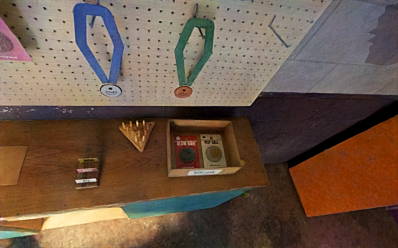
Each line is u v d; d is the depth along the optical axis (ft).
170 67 1.869
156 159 2.438
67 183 2.084
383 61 2.435
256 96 2.544
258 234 4.956
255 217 5.154
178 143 2.595
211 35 1.394
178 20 1.470
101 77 1.574
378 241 5.602
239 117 3.087
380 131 3.646
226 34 1.645
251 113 3.075
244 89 2.381
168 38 1.591
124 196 2.146
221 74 2.069
